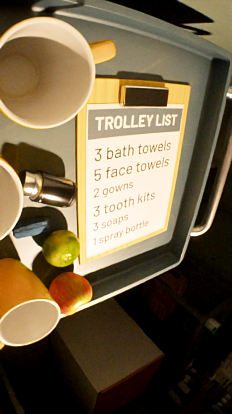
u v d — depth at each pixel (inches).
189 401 111.48
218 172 21.35
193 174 20.17
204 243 88.41
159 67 13.72
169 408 128.26
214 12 12.82
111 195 16.09
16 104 9.45
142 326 100.42
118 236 18.40
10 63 8.92
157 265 22.66
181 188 20.80
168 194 19.67
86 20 9.95
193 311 69.01
